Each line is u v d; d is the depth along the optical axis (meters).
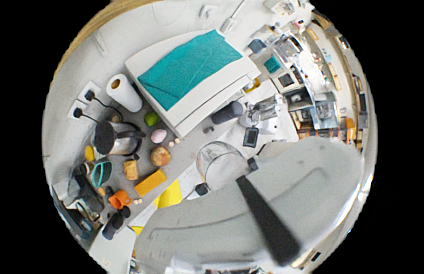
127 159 0.398
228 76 0.301
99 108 0.267
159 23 0.154
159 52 0.224
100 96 0.231
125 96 0.259
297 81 1.521
